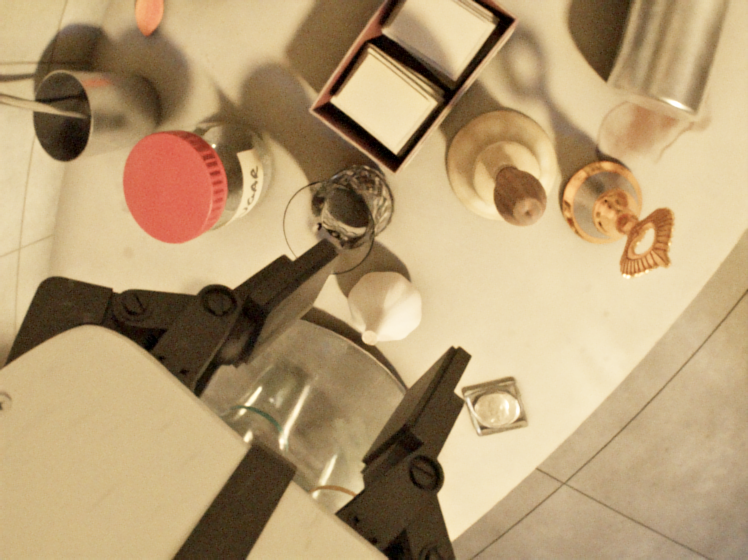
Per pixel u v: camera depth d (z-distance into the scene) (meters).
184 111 0.365
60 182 0.422
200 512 0.072
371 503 0.097
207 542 0.068
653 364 1.220
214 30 0.332
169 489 0.073
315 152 0.356
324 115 0.304
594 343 0.364
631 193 0.286
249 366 0.451
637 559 1.536
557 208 0.330
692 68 0.216
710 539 1.425
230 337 0.117
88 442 0.071
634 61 0.234
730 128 0.272
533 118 0.309
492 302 0.371
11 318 0.446
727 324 1.117
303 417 0.461
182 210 0.287
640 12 0.225
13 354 0.088
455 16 0.254
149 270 0.439
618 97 0.288
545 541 1.587
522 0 0.277
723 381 1.183
